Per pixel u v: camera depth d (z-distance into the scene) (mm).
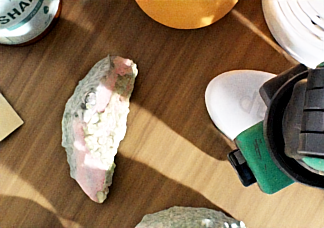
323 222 420
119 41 449
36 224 438
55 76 450
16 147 446
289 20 403
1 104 448
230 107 407
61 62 451
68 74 450
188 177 432
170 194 432
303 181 295
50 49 453
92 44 451
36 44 455
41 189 441
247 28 441
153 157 436
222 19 444
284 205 424
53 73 451
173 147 436
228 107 407
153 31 448
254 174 325
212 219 398
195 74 441
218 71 440
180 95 440
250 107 409
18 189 442
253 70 412
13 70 454
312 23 404
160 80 443
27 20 407
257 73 410
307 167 281
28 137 446
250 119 407
